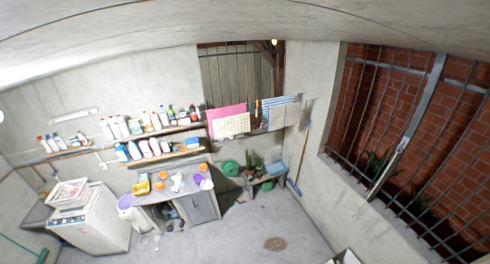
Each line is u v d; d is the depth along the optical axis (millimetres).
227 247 1777
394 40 462
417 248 678
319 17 256
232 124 1317
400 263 779
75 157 1419
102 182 1600
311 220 2032
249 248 1758
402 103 1778
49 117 1120
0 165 921
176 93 1580
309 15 246
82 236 1190
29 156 1148
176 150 1655
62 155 1336
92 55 491
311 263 1508
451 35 165
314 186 1873
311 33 641
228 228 2024
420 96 1513
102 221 1365
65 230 1071
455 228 1105
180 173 1920
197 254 1684
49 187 1405
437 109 1331
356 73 2442
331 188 1565
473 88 424
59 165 1364
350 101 2719
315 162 1785
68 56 319
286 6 192
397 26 216
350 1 138
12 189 1005
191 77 1558
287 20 316
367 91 2318
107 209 1529
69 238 1137
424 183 1560
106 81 1247
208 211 1945
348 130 2902
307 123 1728
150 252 1647
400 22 182
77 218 1120
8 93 824
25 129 1031
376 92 2158
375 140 2333
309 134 1808
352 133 2815
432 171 1452
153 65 1363
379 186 996
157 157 1601
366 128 2481
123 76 1295
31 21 70
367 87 2300
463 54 355
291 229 1949
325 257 1542
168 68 1431
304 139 1847
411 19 151
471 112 969
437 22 128
